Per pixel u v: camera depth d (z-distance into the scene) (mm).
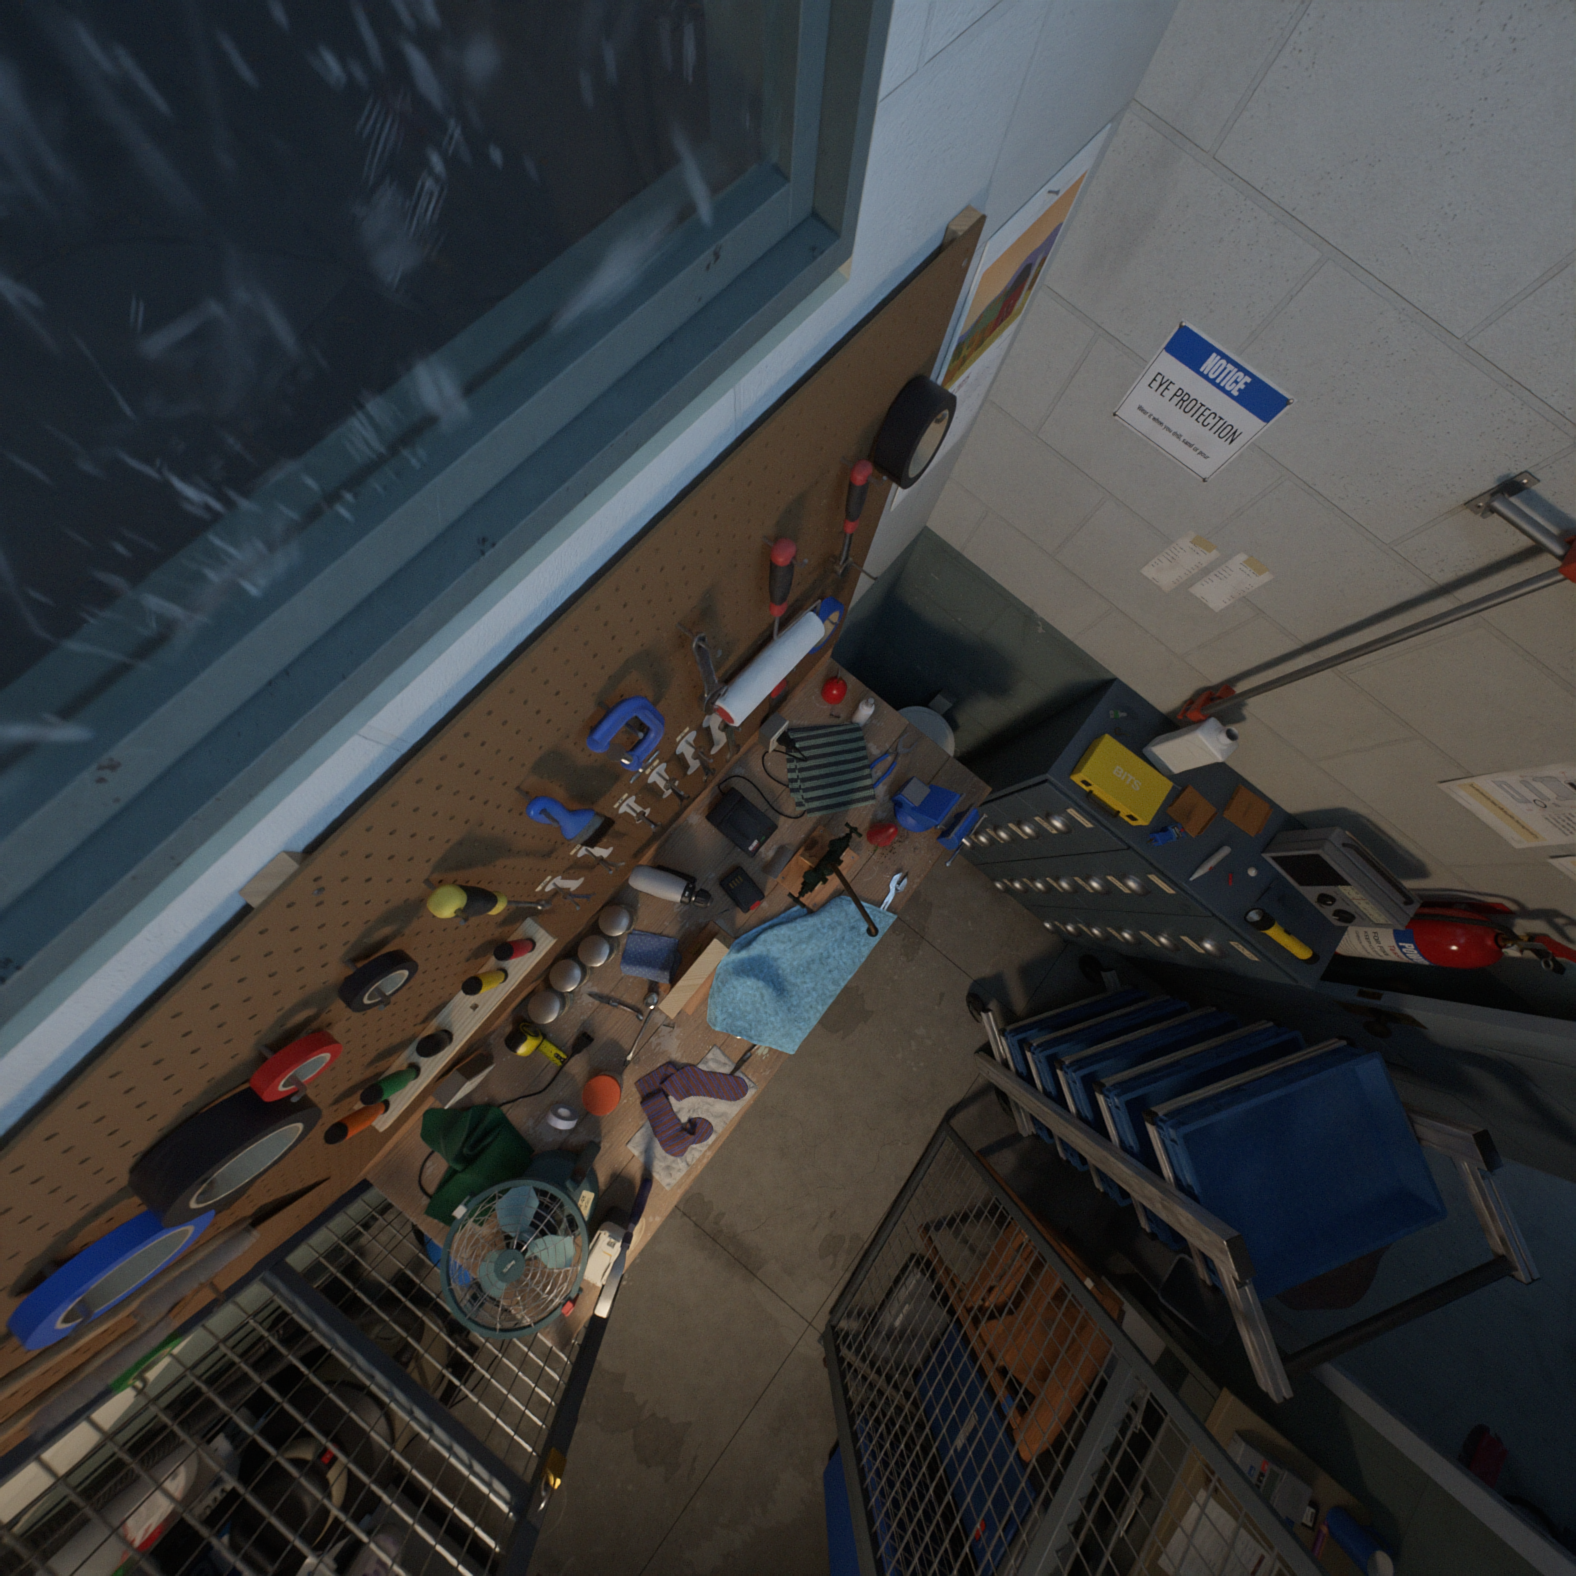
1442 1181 2310
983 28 373
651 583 470
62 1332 434
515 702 426
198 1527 691
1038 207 635
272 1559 1289
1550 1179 2355
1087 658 1416
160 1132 431
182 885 323
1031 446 1071
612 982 1302
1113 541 1114
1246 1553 1341
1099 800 1335
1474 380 650
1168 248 732
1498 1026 1158
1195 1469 1364
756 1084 1293
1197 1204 1143
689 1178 1246
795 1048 1312
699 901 1129
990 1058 2121
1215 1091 1252
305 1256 1336
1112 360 873
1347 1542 1318
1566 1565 1144
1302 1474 1383
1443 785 1051
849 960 1351
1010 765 1694
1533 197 538
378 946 515
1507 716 899
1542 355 606
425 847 463
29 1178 348
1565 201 529
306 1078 487
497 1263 990
